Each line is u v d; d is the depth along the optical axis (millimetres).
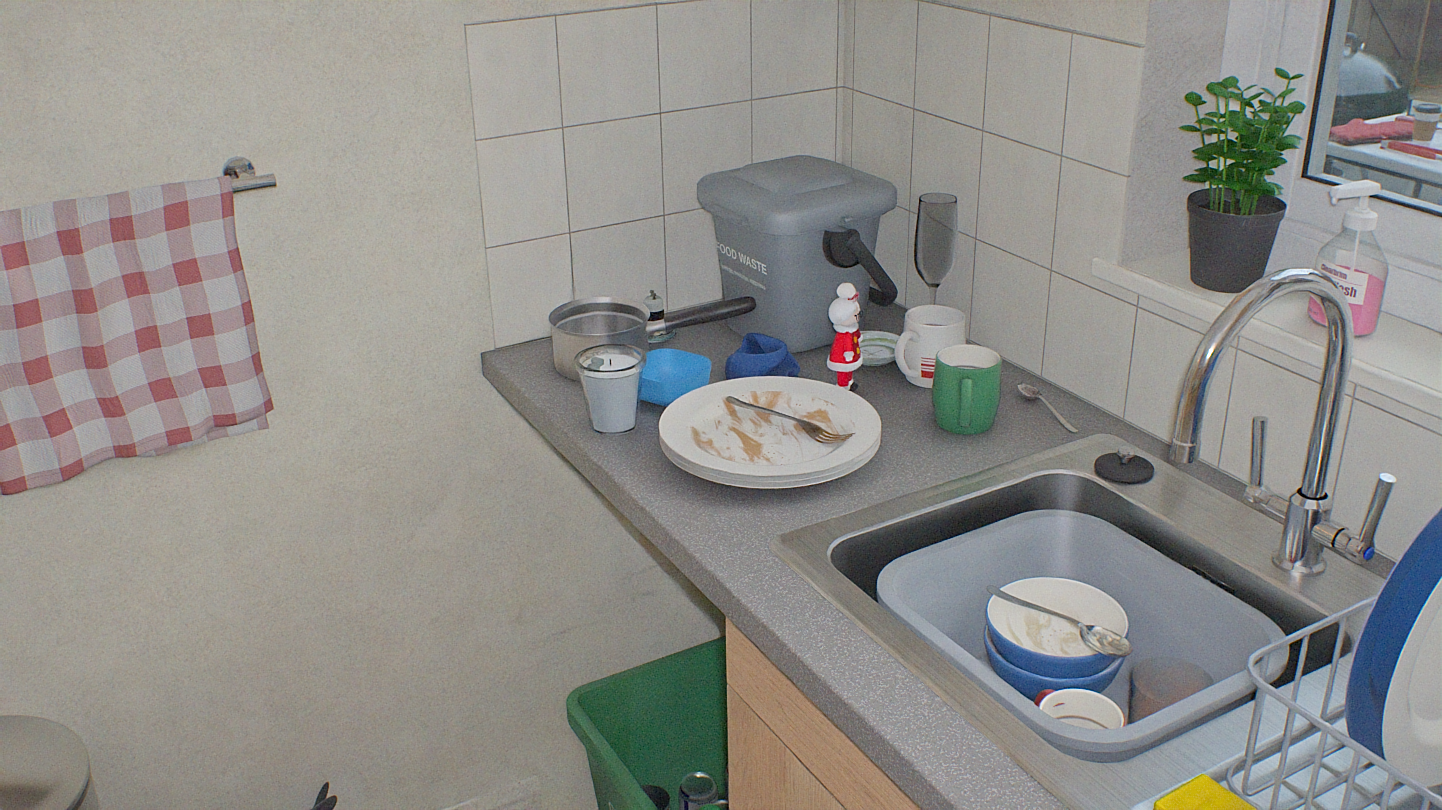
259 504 1829
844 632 1277
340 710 2015
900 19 1887
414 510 1953
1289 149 1554
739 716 1496
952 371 1614
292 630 1925
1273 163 1470
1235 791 1044
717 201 1854
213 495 1791
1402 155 3490
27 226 1479
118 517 1737
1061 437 1638
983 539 1470
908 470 1569
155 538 1773
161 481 1748
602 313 1905
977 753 1116
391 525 1943
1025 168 1730
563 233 1903
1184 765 1094
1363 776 1085
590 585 2165
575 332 1902
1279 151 1567
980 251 1849
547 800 2290
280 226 1705
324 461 1854
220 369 1650
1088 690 1301
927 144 1898
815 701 1235
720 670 2292
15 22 1473
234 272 1616
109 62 1536
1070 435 1642
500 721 2176
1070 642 1466
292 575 1893
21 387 1537
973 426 1639
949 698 1178
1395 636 1018
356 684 2013
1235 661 1341
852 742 1275
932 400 1665
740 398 1683
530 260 1892
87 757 1644
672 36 1874
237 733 1942
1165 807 1014
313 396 1811
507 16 1752
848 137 2067
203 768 1935
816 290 1852
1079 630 1469
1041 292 1757
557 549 2107
